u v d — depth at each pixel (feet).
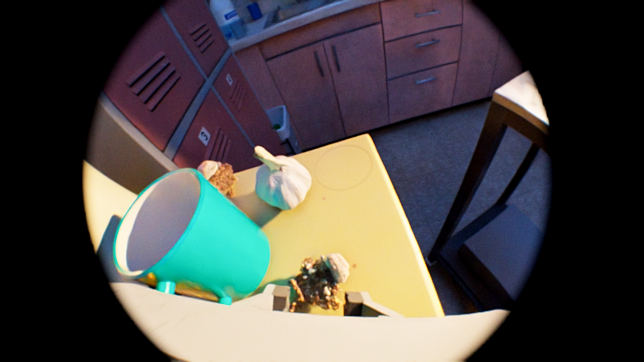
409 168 4.176
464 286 2.164
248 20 4.269
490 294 1.973
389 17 3.001
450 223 1.793
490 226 2.132
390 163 4.393
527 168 1.930
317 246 0.592
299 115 4.226
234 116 1.893
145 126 0.902
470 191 1.347
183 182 0.505
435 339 0.216
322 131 4.603
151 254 0.470
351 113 4.333
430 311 0.417
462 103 4.397
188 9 1.449
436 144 4.346
